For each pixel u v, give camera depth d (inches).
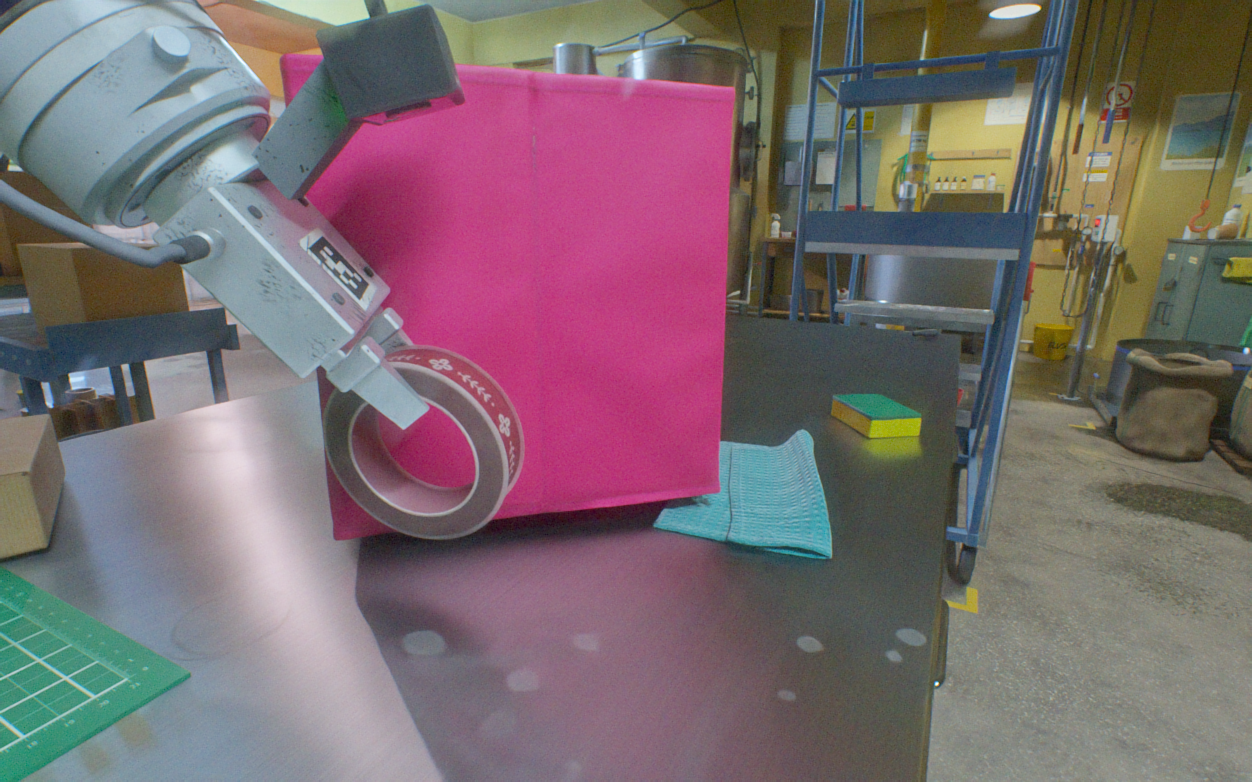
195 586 14.14
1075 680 58.18
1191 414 110.26
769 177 235.93
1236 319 142.64
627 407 16.72
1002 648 62.55
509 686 11.29
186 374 165.96
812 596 14.14
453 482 15.73
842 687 11.35
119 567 14.85
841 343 43.56
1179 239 160.08
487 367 15.34
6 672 11.19
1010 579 74.81
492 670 11.69
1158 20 176.11
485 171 14.32
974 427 106.31
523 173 14.64
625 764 9.68
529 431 16.06
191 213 9.22
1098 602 70.32
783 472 20.62
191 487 19.30
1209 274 143.18
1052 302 203.55
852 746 10.05
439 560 15.45
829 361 37.93
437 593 14.08
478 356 15.18
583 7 255.15
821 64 221.13
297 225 11.18
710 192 16.15
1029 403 148.77
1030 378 172.97
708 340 17.02
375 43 9.31
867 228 68.93
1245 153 167.07
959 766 48.80
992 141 201.65
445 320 14.71
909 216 66.61
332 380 10.85
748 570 15.19
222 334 65.60
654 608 13.66
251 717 10.46
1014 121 197.56
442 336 14.76
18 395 105.23
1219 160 173.10
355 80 9.43
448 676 11.51
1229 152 171.78
